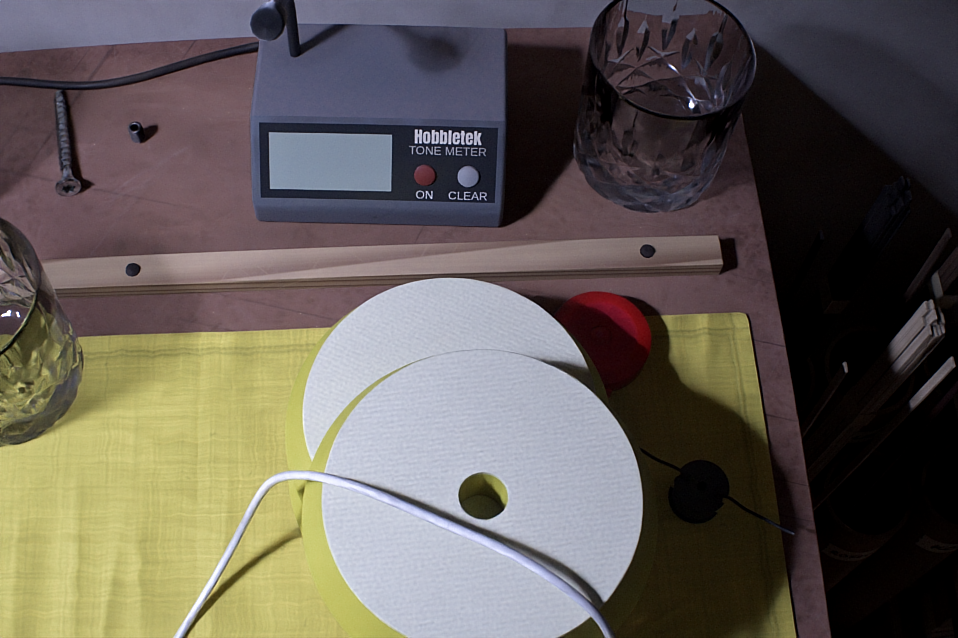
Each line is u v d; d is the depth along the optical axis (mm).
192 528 598
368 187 650
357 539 503
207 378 632
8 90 708
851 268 821
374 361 571
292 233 672
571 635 494
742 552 602
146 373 632
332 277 648
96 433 617
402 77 647
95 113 702
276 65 648
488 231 676
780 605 591
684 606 590
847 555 1001
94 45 739
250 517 562
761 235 681
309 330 645
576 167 695
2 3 696
